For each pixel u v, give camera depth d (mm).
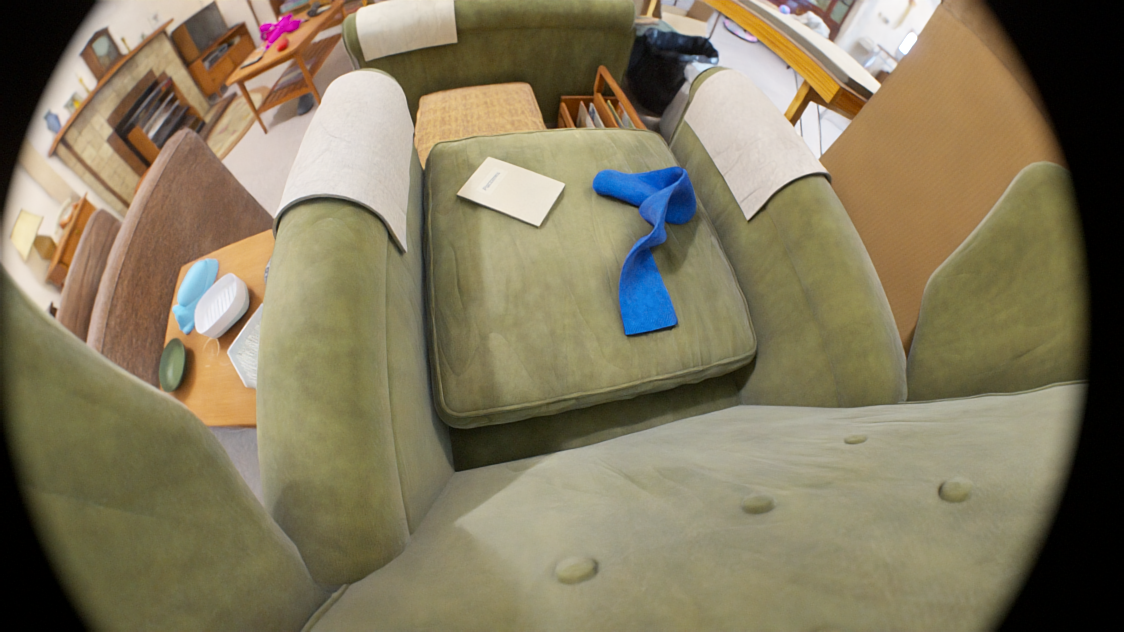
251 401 351
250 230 721
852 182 327
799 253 338
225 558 79
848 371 276
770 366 424
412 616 110
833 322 296
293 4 1312
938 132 138
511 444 463
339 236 242
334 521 165
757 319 445
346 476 185
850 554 74
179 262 428
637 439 423
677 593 104
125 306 263
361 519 179
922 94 135
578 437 473
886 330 240
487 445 460
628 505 228
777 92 1648
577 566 143
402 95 366
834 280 291
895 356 229
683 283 441
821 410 310
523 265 427
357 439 203
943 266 157
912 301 258
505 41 654
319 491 168
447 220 456
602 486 280
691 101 477
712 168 478
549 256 438
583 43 688
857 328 266
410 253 404
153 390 76
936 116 129
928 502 62
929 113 139
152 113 678
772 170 347
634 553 152
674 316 414
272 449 168
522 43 669
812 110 1667
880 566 54
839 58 313
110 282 227
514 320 402
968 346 125
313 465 173
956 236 162
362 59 590
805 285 338
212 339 373
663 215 387
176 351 346
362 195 264
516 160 503
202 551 66
